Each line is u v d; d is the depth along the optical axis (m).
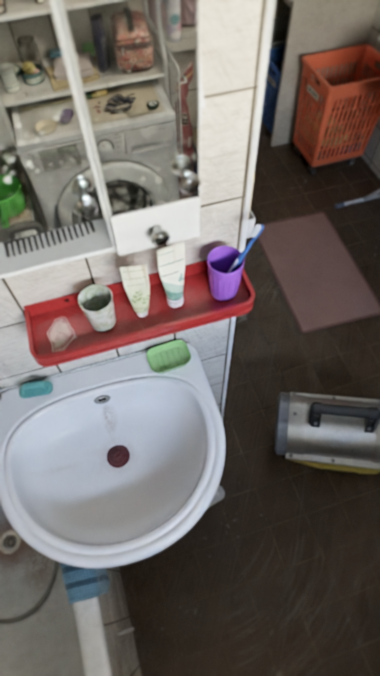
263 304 2.230
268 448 1.848
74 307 0.915
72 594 1.098
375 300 2.221
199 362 1.146
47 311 0.908
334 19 2.290
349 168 2.755
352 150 2.616
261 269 2.348
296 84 2.550
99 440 1.173
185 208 0.607
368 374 2.013
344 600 1.555
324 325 2.151
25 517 0.957
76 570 1.125
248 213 0.847
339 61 2.418
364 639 1.492
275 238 2.454
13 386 1.120
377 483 1.762
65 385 1.120
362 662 1.458
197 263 0.924
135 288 0.832
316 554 1.635
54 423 1.139
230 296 0.901
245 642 1.498
